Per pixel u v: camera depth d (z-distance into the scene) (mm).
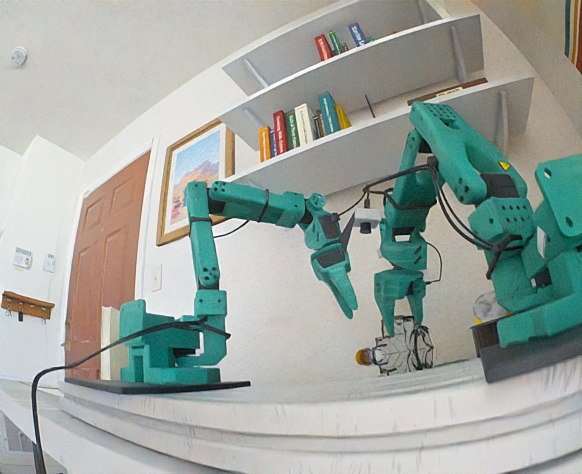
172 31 1378
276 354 905
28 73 1299
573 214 109
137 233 1455
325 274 398
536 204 666
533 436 71
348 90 926
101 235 1661
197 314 331
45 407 273
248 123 1029
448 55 781
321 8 1360
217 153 1305
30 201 1699
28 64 1240
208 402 156
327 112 841
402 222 383
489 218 197
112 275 1475
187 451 153
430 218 809
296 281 950
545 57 631
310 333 876
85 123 1850
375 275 427
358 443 113
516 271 191
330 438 120
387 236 407
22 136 1756
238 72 1128
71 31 1173
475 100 604
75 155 2126
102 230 1665
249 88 1214
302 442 126
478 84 602
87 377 1375
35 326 1536
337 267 395
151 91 1742
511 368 77
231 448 138
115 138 2021
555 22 459
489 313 476
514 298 183
